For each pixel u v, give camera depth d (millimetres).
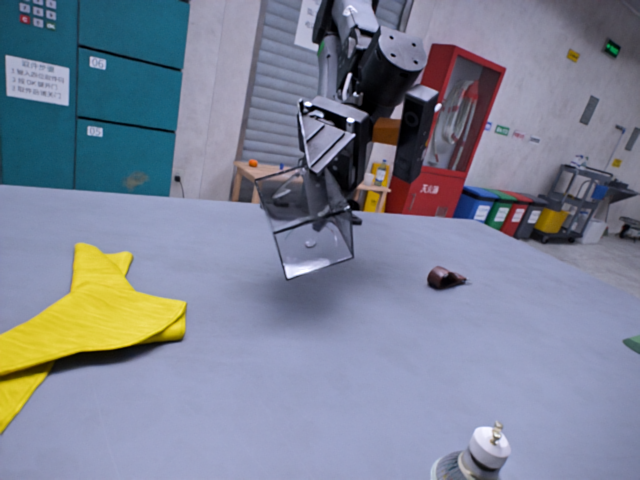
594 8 4270
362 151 474
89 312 318
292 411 291
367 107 493
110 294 345
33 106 1787
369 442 282
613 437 355
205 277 440
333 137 430
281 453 256
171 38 1953
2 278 352
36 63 1731
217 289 423
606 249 5544
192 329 351
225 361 323
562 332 537
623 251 5715
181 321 348
